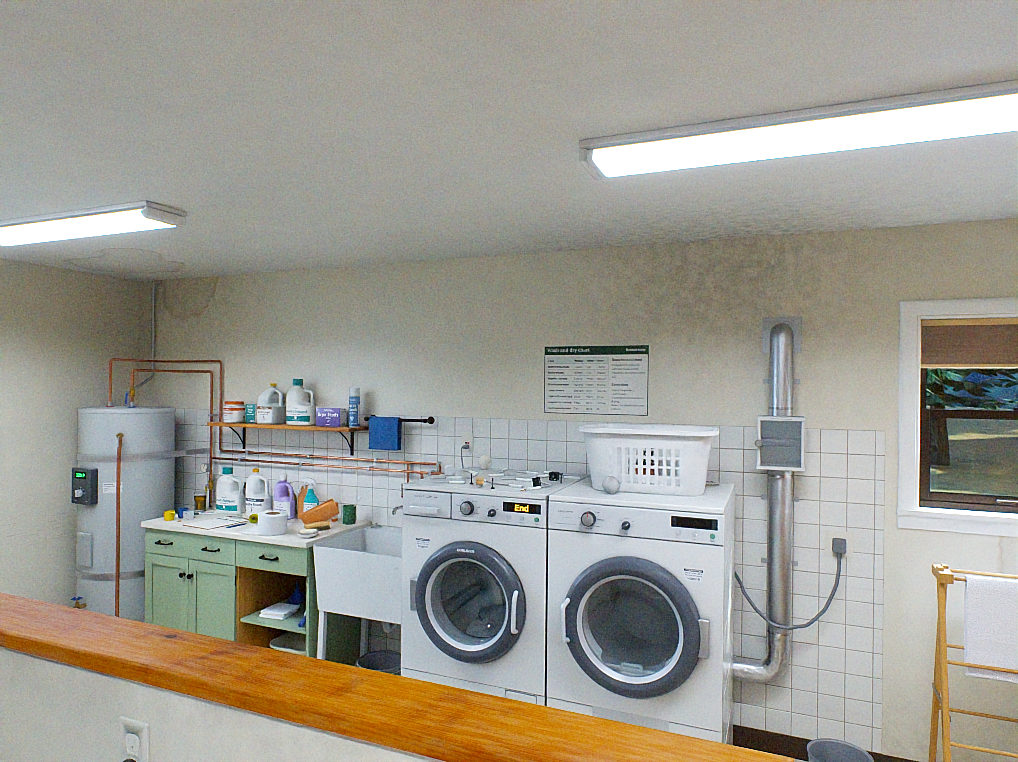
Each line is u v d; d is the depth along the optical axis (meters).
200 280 4.515
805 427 3.055
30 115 1.791
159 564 3.851
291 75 1.542
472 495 2.827
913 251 2.891
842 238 2.999
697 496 2.697
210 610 3.708
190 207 2.718
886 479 2.928
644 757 0.847
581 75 1.527
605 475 2.802
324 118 1.791
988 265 2.785
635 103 1.675
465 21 1.305
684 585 2.487
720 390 3.201
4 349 3.915
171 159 2.134
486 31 1.342
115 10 1.280
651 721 2.534
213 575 3.700
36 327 4.083
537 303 3.567
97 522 3.985
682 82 1.557
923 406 2.993
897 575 2.911
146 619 3.890
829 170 2.173
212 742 1.062
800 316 3.061
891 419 2.922
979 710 2.793
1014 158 2.043
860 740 2.965
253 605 3.746
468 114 1.754
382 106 1.709
